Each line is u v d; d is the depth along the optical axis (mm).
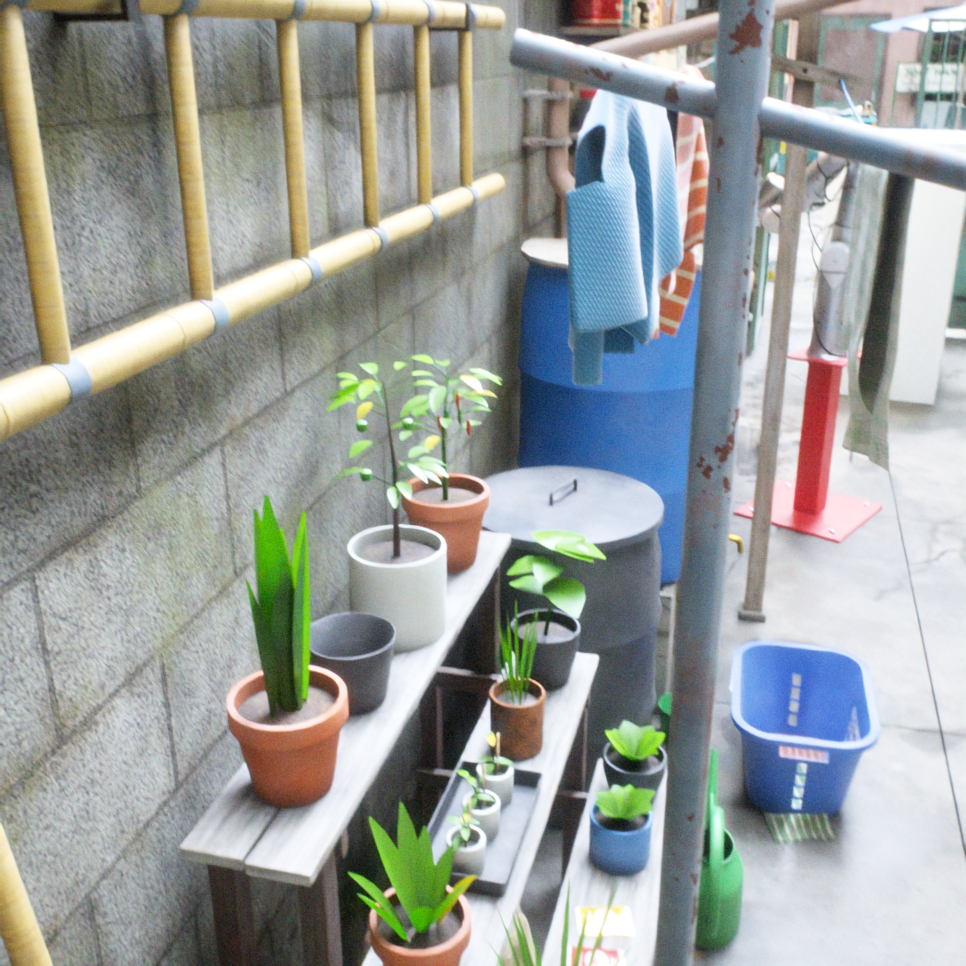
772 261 8898
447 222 2394
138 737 1353
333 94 1742
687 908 1319
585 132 1170
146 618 1345
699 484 1119
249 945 1525
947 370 6306
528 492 2595
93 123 1153
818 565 3970
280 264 1538
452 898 1427
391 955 1425
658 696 3068
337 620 1717
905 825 2652
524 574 2409
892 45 14708
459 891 1419
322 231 1750
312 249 1719
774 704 2975
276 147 1567
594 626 2430
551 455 2904
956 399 5796
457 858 1671
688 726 1223
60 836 1213
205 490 1459
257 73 1491
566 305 2741
